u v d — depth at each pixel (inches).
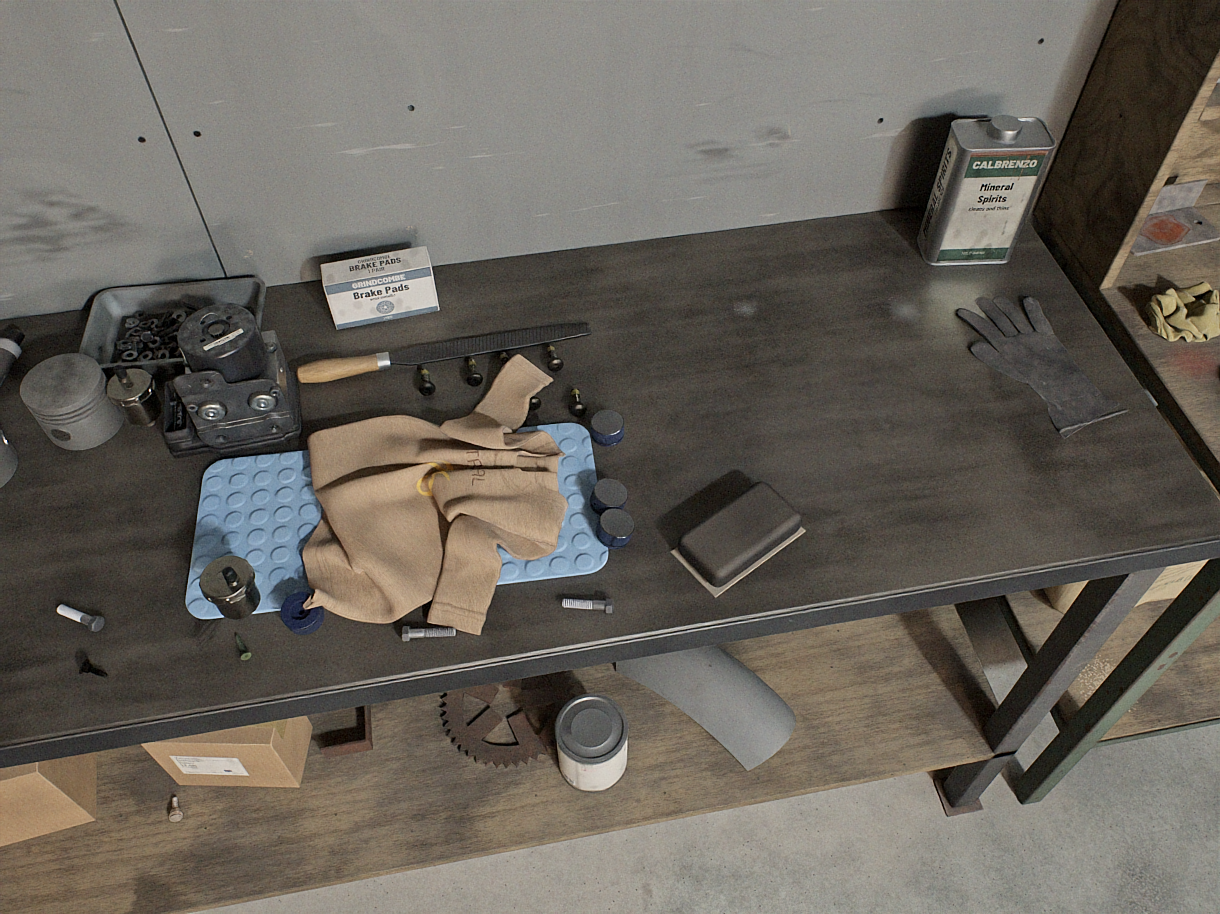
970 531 42.41
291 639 39.24
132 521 42.65
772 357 48.60
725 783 62.10
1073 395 47.01
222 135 44.76
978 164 47.78
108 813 60.91
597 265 52.66
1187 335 49.97
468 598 39.82
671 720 64.62
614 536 40.91
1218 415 47.42
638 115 47.96
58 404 42.84
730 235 54.16
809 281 51.93
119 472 44.25
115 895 58.02
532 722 64.52
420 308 50.06
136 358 47.80
